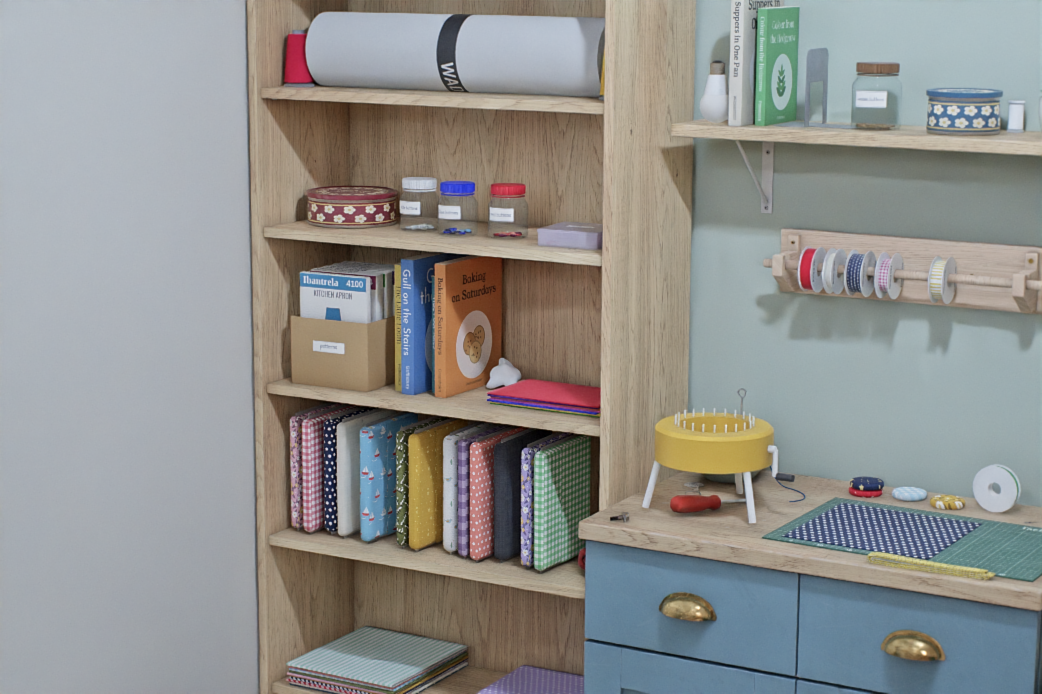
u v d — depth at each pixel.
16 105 3.387
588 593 3.530
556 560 3.845
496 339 4.019
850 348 3.758
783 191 3.773
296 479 4.067
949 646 3.225
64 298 3.531
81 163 3.536
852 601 3.293
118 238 3.637
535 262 4.007
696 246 3.876
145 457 3.758
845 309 3.750
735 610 3.398
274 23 3.921
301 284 3.979
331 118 4.112
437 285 3.851
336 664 4.095
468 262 3.903
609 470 3.654
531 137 3.967
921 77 3.613
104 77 3.565
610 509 3.576
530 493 3.811
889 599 3.262
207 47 3.799
